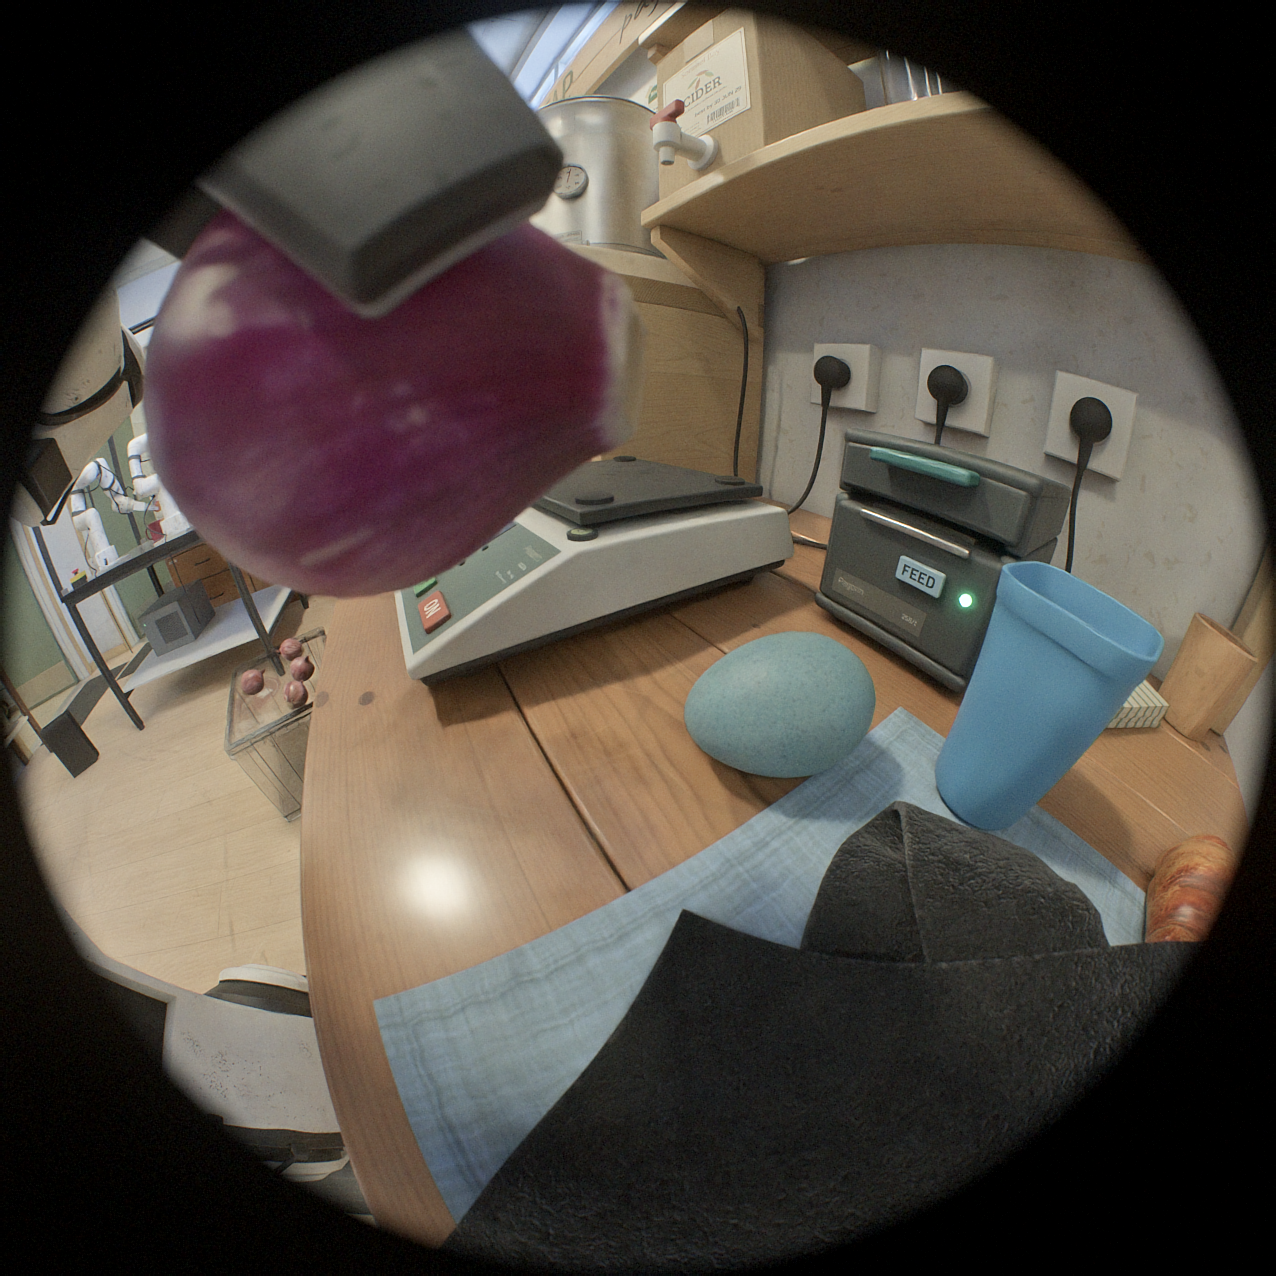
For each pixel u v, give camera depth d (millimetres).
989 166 84
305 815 131
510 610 194
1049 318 180
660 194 274
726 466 562
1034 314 191
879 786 148
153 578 1325
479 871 122
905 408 368
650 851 132
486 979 90
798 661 132
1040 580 112
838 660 132
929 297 275
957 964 64
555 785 157
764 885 118
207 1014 104
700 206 262
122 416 90
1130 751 132
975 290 229
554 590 204
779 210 249
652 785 157
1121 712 140
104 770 777
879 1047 57
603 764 167
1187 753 111
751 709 131
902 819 118
